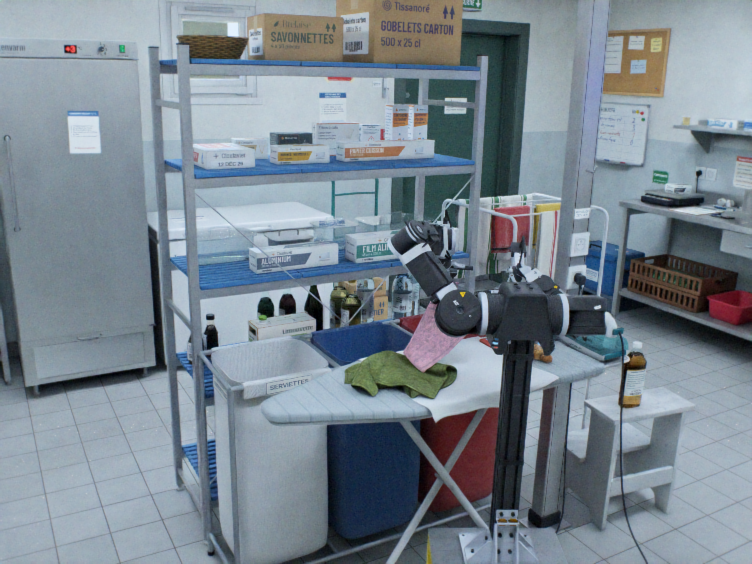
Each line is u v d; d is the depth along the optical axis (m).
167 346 2.855
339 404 1.896
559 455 2.769
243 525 2.333
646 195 5.070
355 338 2.692
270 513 2.353
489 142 5.962
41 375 3.841
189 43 2.393
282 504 2.368
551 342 1.689
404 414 1.870
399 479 2.587
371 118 5.202
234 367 2.482
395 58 2.657
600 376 4.323
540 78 5.850
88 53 3.514
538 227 3.050
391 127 2.992
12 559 2.578
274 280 2.554
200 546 2.688
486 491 2.827
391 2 2.591
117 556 2.616
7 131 3.430
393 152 2.809
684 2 5.110
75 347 3.889
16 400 3.837
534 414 3.817
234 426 2.183
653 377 4.321
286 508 2.380
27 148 3.492
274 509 2.357
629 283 5.233
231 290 2.488
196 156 2.517
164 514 2.879
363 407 1.882
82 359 3.925
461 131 5.795
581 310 1.683
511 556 1.875
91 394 3.934
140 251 3.890
